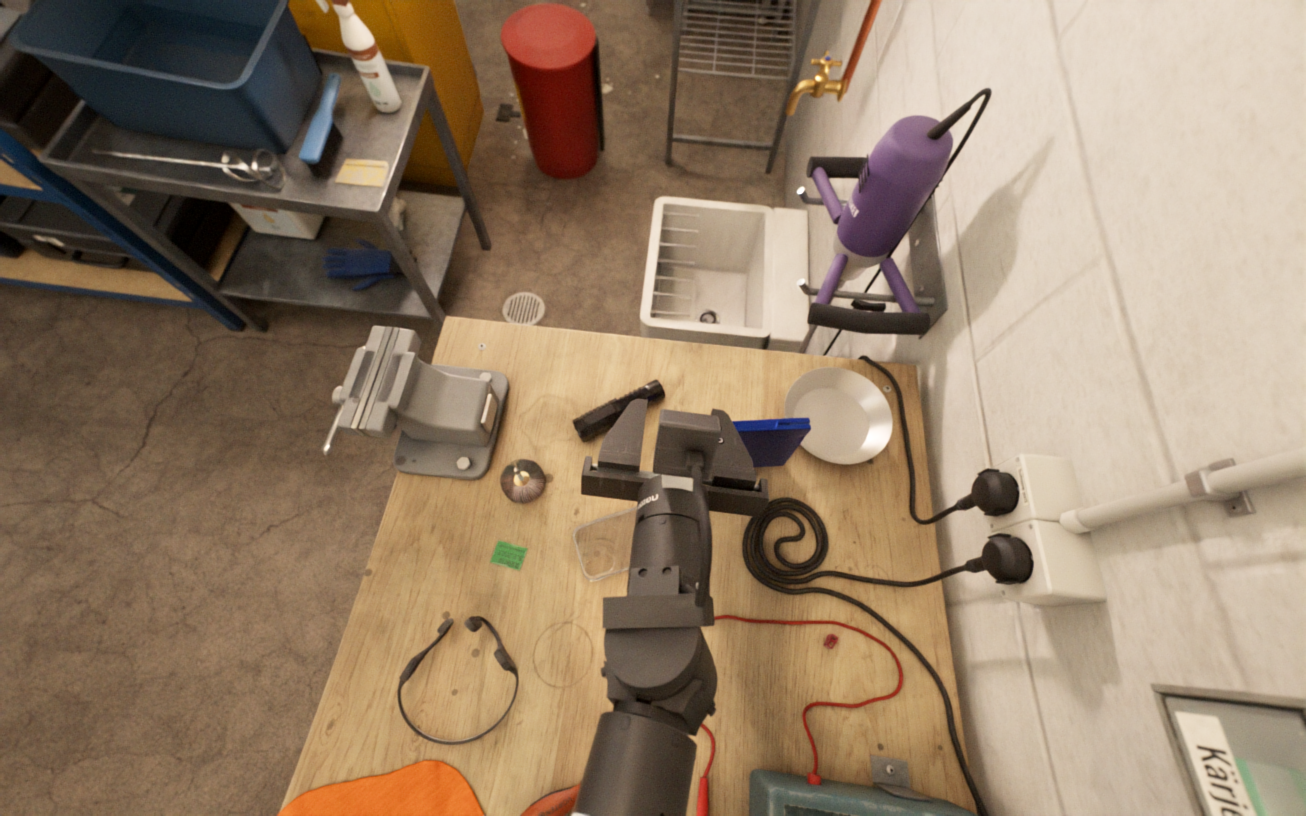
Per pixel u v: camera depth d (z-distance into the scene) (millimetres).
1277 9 436
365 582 687
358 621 669
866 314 789
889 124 1128
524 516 723
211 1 1370
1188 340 448
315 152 1285
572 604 680
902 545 720
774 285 1605
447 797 599
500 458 756
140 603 1527
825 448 760
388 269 1672
